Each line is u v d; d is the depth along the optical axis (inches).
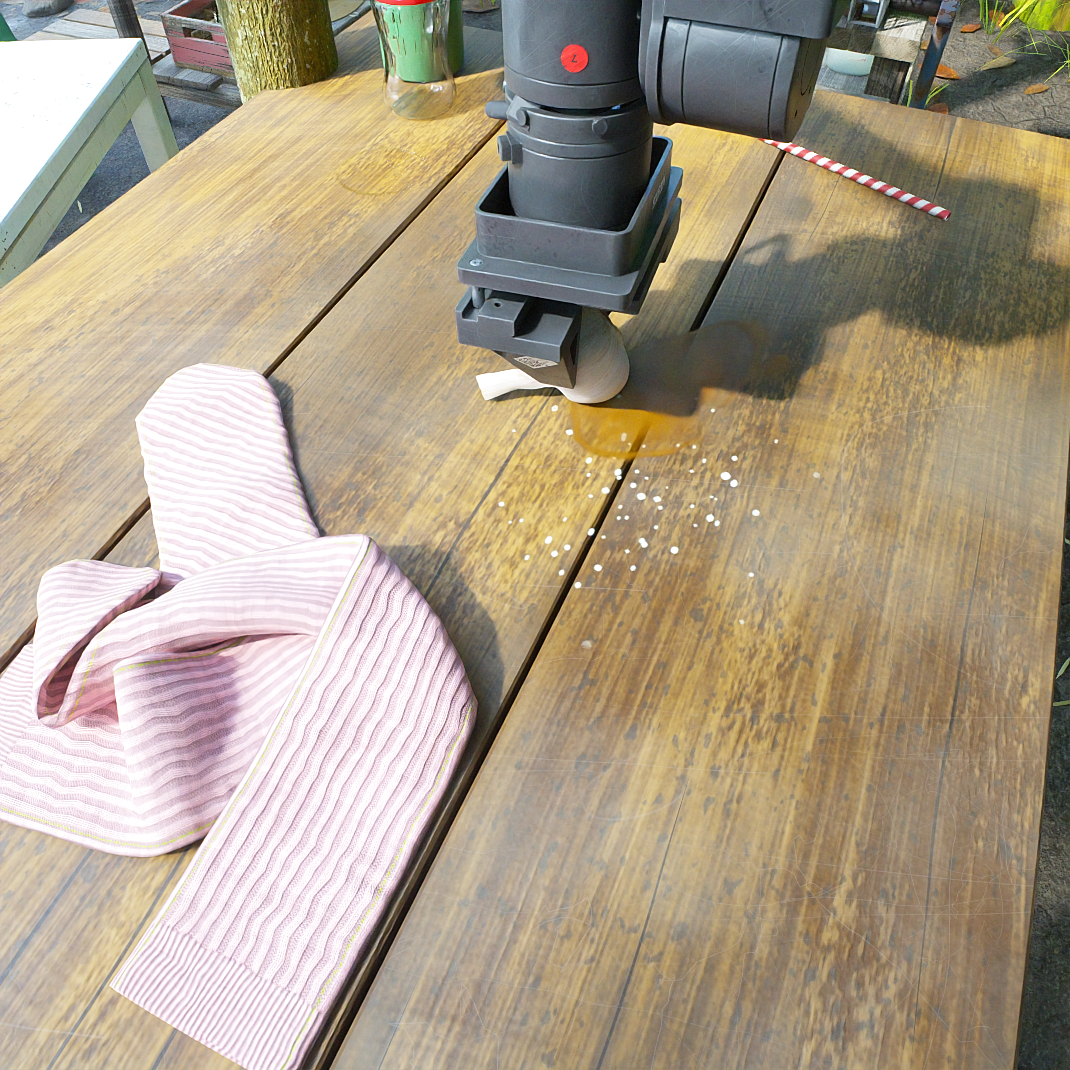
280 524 14.60
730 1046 9.93
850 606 13.67
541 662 13.13
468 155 22.47
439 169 21.99
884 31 42.77
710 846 11.38
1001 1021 10.02
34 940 10.73
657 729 12.43
